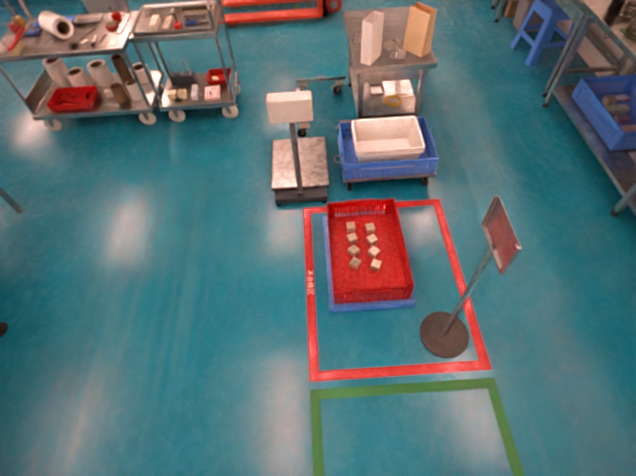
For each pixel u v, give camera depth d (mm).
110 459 1862
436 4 4367
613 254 2400
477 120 3186
